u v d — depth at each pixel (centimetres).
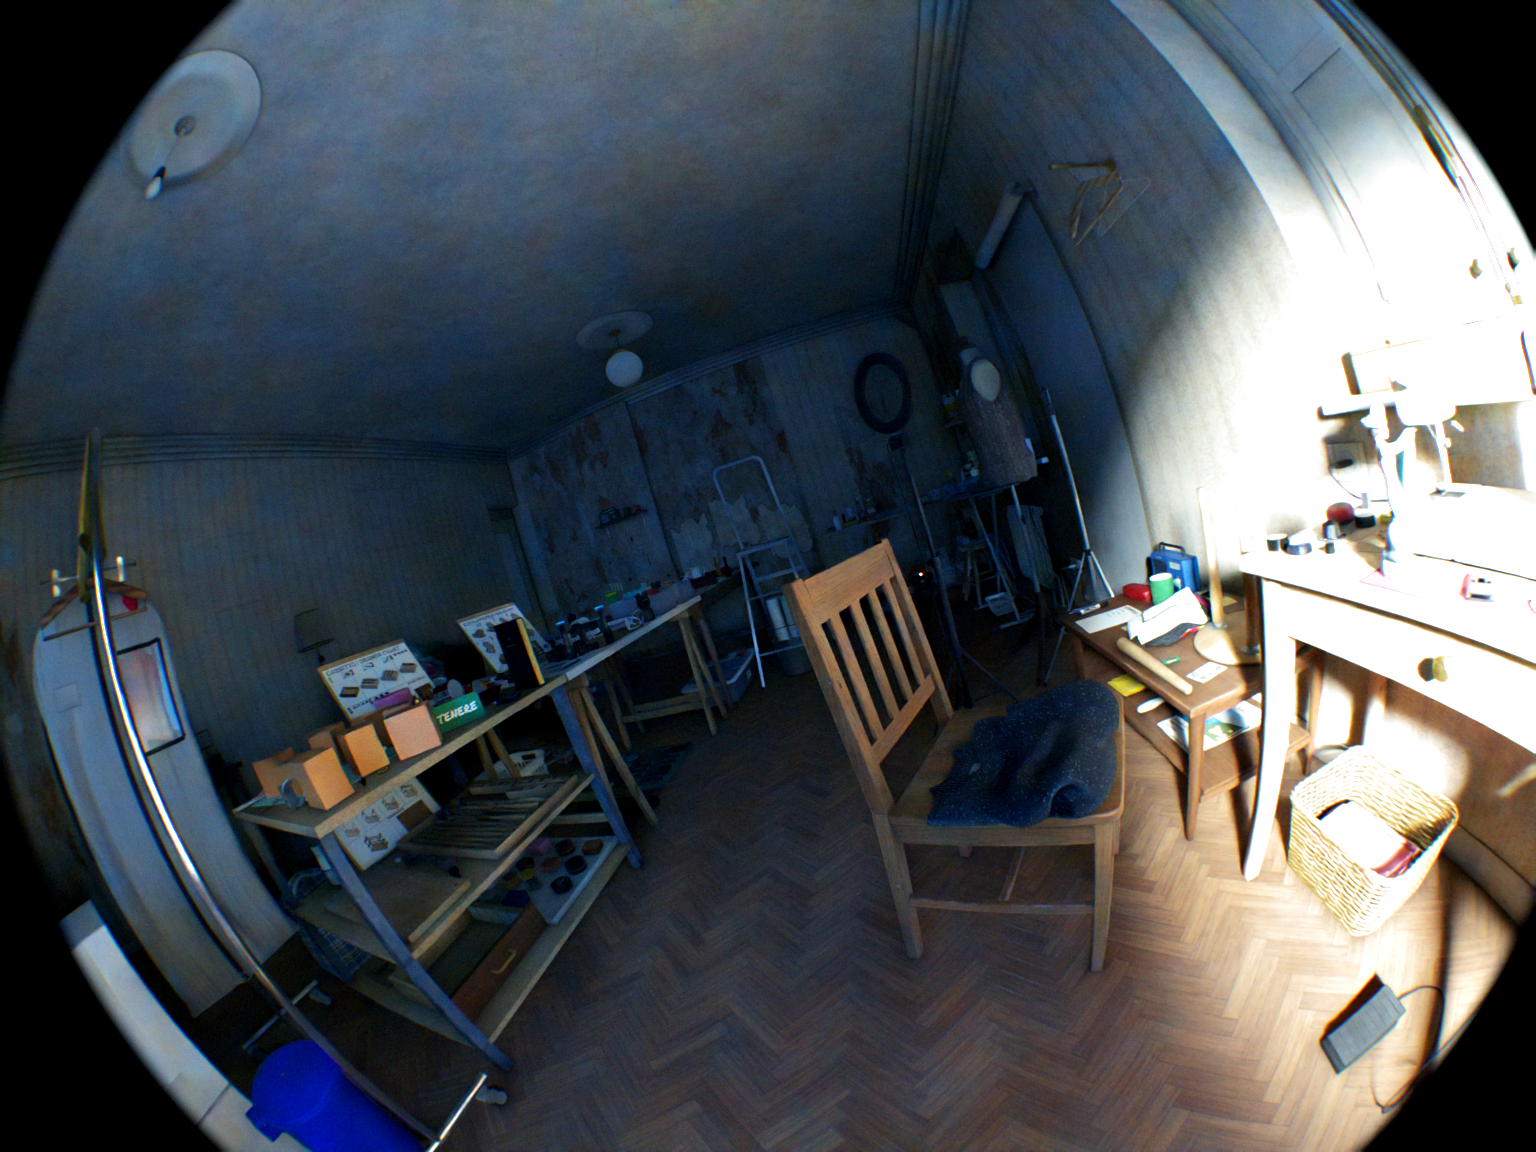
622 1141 49.0
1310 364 64.2
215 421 173.8
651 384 532.1
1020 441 202.4
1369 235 37.2
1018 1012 65.9
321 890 85.7
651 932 120.5
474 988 78.7
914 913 89.7
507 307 273.5
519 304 276.8
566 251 241.4
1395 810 42.3
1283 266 58.7
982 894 104.2
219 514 197.3
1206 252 82.4
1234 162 53.9
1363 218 36.0
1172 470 144.5
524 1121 50.6
